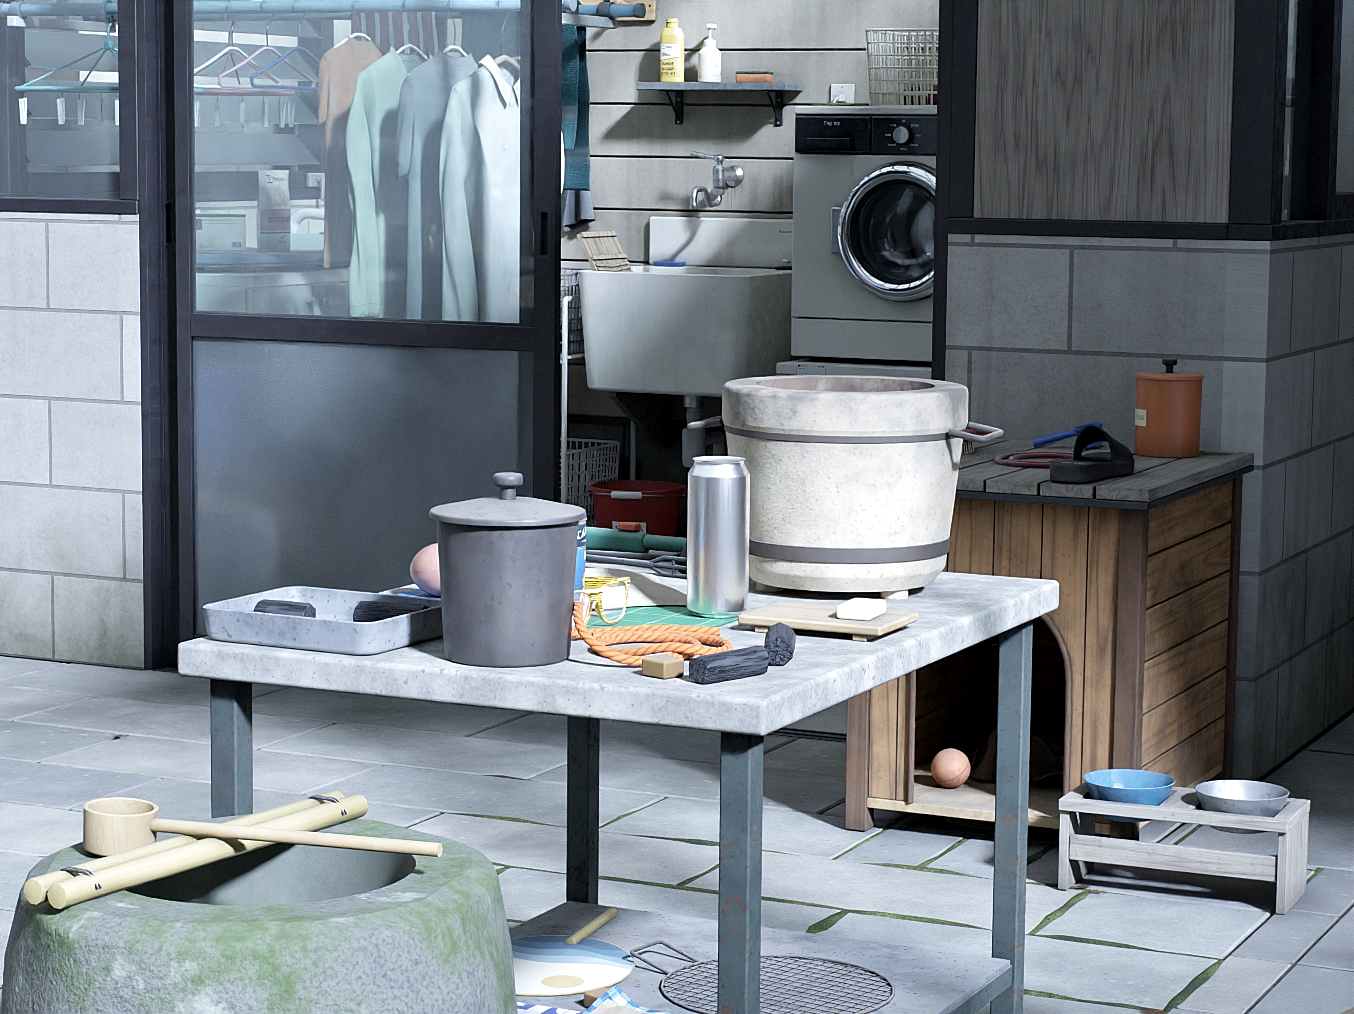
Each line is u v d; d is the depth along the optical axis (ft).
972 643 10.459
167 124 21.234
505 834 16.638
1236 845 16.541
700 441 26.878
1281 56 17.689
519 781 18.006
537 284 19.938
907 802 16.631
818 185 25.184
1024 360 18.469
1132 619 15.947
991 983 11.164
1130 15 17.943
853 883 15.610
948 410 10.684
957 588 11.082
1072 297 18.290
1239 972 13.985
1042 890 15.504
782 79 27.103
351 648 9.469
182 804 17.280
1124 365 18.192
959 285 18.602
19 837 16.435
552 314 19.913
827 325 25.292
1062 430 18.410
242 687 9.752
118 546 21.632
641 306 26.163
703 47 27.107
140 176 21.209
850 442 10.530
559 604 9.338
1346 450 19.939
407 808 17.248
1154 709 16.424
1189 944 14.469
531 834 16.644
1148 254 18.052
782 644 9.349
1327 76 18.903
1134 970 14.007
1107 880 15.721
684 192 27.652
